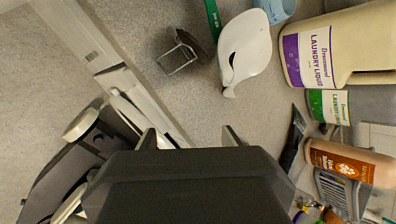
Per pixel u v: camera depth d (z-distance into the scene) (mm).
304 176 629
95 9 200
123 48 224
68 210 716
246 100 376
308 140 576
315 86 410
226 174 88
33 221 780
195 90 296
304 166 615
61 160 808
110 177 86
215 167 91
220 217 68
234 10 320
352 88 430
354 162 470
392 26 259
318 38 340
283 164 478
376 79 339
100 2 201
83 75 950
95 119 861
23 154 855
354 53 310
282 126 482
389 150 701
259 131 422
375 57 293
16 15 772
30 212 769
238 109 366
